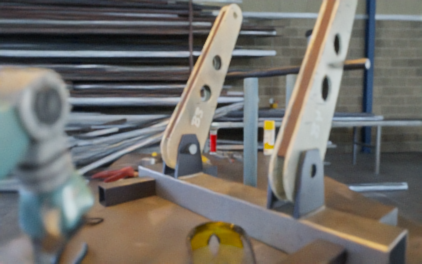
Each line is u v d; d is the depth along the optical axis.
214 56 1.137
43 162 0.309
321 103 0.715
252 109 1.037
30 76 0.285
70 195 0.344
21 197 0.333
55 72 5.344
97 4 5.329
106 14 5.341
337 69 0.762
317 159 0.674
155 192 1.079
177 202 0.976
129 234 0.759
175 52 5.488
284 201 0.727
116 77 5.389
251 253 0.618
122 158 1.805
